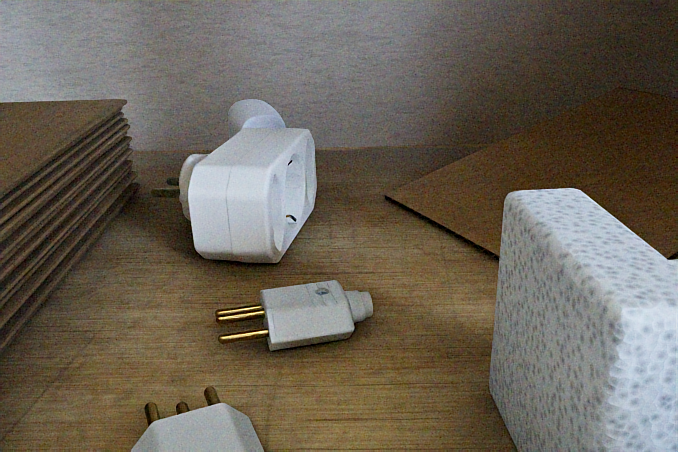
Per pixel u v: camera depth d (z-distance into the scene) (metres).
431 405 0.215
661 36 0.523
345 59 0.531
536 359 0.171
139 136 0.557
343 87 0.540
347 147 0.506
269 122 0.409
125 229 0.362
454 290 0.288
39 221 0.276
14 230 0.259
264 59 0.531
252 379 0.230
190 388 0.226
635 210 0.319
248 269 0.312
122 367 0.239
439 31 0.522
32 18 0.519
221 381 0.230
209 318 0.270
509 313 0.191
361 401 0.218
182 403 0.205
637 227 0.306
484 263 0.312
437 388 0.223
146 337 0.258
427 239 0.340
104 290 0.295
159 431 0.180
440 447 0.196
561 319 0.152
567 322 0.149
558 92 0.541
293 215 0.353
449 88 0.540
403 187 0.397
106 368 0.239
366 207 0.385
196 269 0.313
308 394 0.222
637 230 0.304
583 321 0.140
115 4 0.514
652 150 0.371
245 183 0.293
